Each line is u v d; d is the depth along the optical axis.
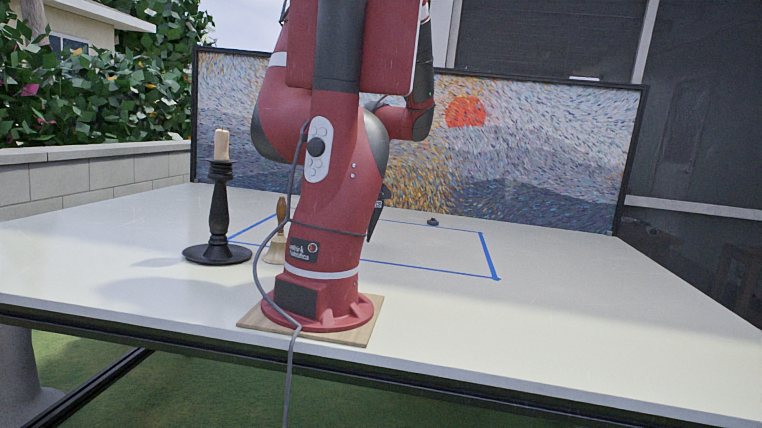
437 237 1.569
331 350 0.759
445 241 1.526
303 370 0.785
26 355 1.660
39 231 1.194
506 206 1.951
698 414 0.689
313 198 0.787
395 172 1.994
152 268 1.019
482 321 0.920
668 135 1.913
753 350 0.922
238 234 1.353
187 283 0.956
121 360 1.763
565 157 1.880
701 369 0.818
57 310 0.823
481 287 1.117
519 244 1.591
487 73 1.849
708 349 0.904
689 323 1.028
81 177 2.727
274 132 0.894
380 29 0.763
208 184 2.115
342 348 0.756
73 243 1.130
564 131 1.862
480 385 0.742
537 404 0.745
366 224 0.828
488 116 1.894
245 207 1.721
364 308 0.876
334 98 0.764
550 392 0.717
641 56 1.855
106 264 1.015
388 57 0.763
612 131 1.836
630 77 1.894
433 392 0.757
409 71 0.754
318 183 0.782
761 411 0.704
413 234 1.575
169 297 0.881
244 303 0.888
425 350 0.778
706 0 1.806
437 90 1.904
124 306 0.825
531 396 0.733
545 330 0.909
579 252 1.567
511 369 0.746
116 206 1.535
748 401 0.729
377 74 0.776
